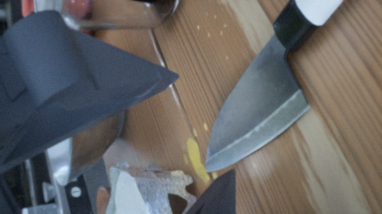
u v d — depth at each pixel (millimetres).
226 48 338
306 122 265
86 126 136
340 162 241
